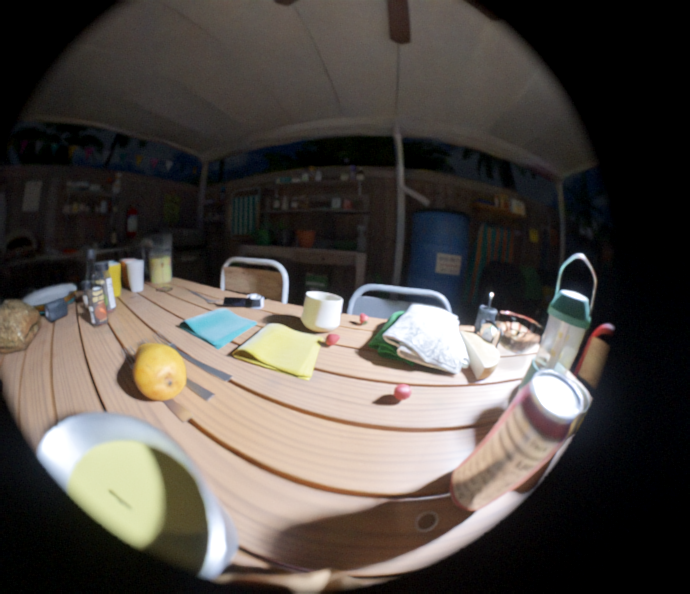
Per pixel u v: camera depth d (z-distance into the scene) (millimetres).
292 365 256
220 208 2709
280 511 54
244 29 471
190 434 115
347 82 1065
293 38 603
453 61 388
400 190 1627
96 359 154
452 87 660
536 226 928
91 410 73
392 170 1712
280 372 244
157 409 130
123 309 354
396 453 102
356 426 155
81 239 1077
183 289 608
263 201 2394
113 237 1437
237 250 2659
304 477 90
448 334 241
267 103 1456
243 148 2297
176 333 310
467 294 1510
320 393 204
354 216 1978
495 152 1040
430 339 237
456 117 1012
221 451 107
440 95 834
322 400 192
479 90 495
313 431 144
